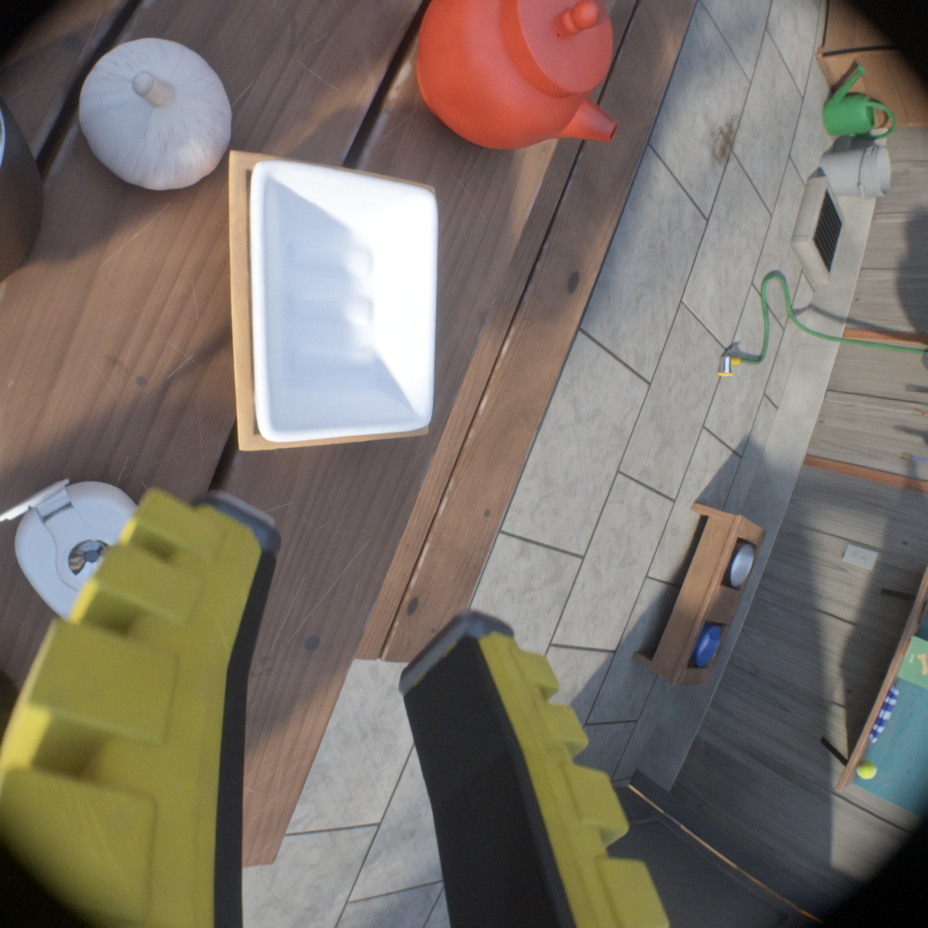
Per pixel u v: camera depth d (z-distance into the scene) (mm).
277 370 226
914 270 1986
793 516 2126
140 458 233
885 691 1505
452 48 221
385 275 256
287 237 229
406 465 317
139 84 148
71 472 217
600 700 1933
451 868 68
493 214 315
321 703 318
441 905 1671
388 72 282
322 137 248
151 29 194
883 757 1568
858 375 2078
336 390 256
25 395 200
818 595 1959
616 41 742
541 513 1513
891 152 2167
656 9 779
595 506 1653
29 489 208
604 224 805
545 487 1499
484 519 788
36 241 191
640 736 2208
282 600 289
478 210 309
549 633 1655
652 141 1465
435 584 759
